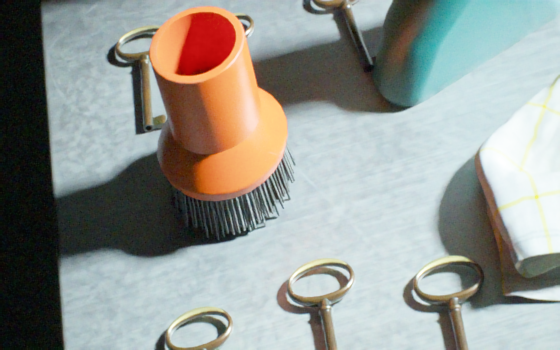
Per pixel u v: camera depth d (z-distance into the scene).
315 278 0.660
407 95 0.710
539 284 0.629
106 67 0.782
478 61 0.721
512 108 0.704
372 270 0.656
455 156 0.691
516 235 0.619
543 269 0.626
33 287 1.857
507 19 0.712
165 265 0.682
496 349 0.615
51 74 0.788
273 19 0.781
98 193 0.722
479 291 0.637
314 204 0.689
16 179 1.992
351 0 0.771
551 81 0.711
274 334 0.644
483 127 0.700
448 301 0.629
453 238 0.659
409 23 0.694
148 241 0.694
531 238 0.615
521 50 0.729
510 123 0.675
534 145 0.670
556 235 0.615
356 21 0.760
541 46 0.728
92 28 0.806
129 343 0.656
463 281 0.642
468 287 0.639
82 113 0.762
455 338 0.617
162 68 0.630
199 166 0.658
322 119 0.725
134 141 0.741
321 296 0.643
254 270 0.670
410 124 0.711
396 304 0.641
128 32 0.788
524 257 0.611
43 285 1.856
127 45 0.791
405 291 0.645
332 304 0.648
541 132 0.674
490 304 0.631
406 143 0.703
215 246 0.684
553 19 0.739
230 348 0.643
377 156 0.701
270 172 0.666
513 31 0.722
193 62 0.671
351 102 0.728
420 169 0.690
